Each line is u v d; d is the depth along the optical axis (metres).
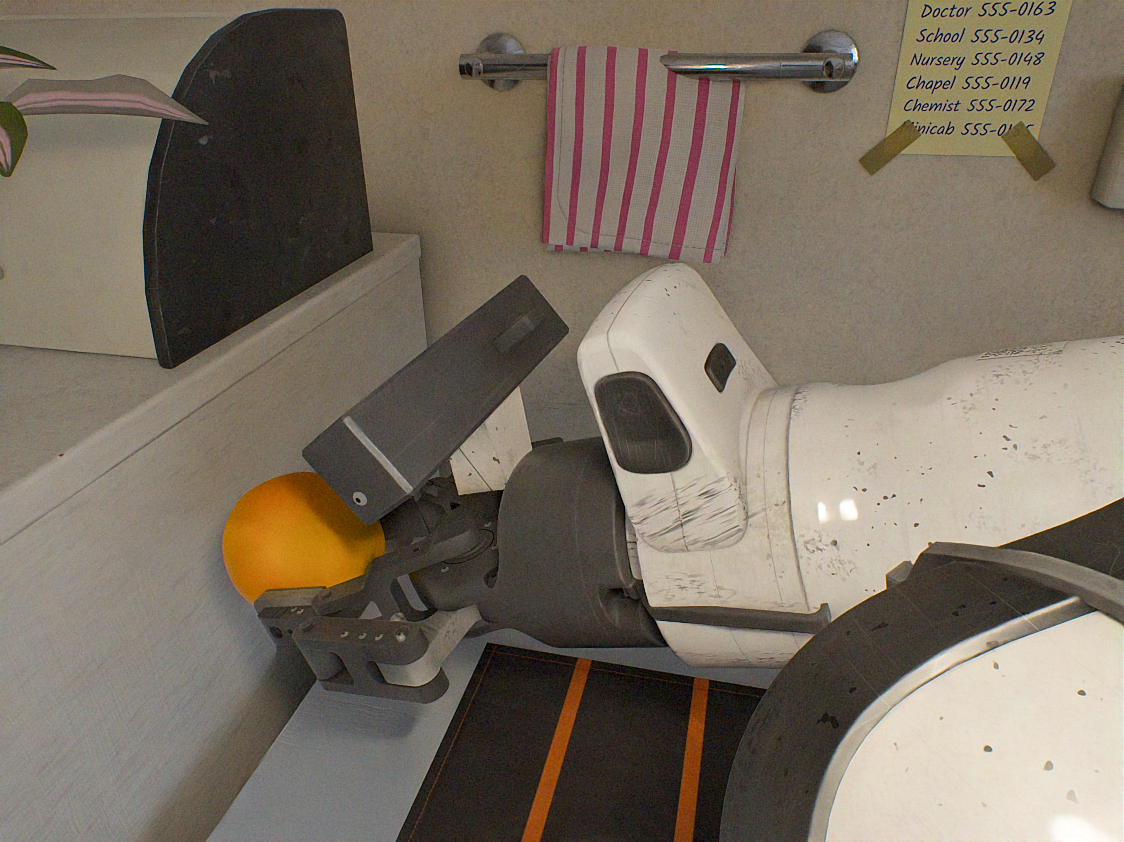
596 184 0.594
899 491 0.202
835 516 0.207
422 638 0.254
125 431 0.393
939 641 0.114
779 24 0.589
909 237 0.634
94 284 0.438
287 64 0.518
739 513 0.214
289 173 0.532
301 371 0.552
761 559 0.214
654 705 0.487
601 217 0.599
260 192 0.503
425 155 0.699
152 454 0.418
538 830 0.414
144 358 0.459
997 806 0.097
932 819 0.100
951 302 0.649
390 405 0.232
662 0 0.600
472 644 0.538
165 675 0.445
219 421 0.470
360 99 0.690
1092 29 0.546
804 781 0.115
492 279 0.737
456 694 0.498
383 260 0.649
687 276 0.248
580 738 0.466
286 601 0.313
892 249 0.641
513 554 0.261
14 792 0.355
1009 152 0.590
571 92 0.568
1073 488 0.180
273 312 0.528
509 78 0.591
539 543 0.256
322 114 0.564
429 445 0.235
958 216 0.619
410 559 0.289
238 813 0.426
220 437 0.472
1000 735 0.102
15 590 0.345
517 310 0.300
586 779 0.441
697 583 0.224
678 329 0.225
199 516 0.460
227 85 0.463
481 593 0.269
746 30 0.596
